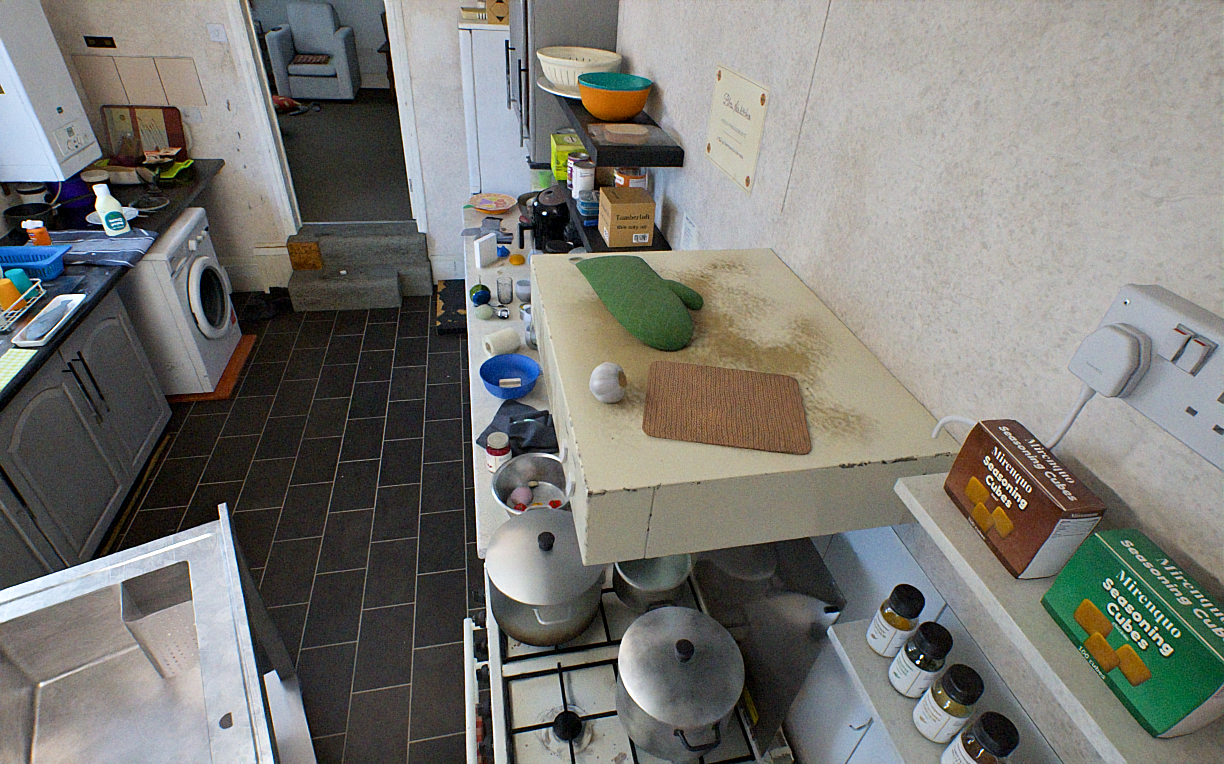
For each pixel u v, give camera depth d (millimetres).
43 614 1488
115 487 2553
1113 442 580
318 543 2679
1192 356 475
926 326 811
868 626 853
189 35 3464
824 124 1008
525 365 2170
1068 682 503
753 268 1137
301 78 6873
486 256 2879
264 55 7429
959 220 743
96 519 2415
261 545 2652
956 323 760
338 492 2921
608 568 1616
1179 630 445
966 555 603
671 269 1111
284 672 2038
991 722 650
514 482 1757
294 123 6351
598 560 730
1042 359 647
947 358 779
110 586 1541
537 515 1462
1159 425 507
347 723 2095
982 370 726
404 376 3686
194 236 3246
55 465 2208
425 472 3062
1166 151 518
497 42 3182
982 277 716
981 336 724
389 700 2165
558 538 1393
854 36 915
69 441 2291
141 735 1495
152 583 1601
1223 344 459
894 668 776
